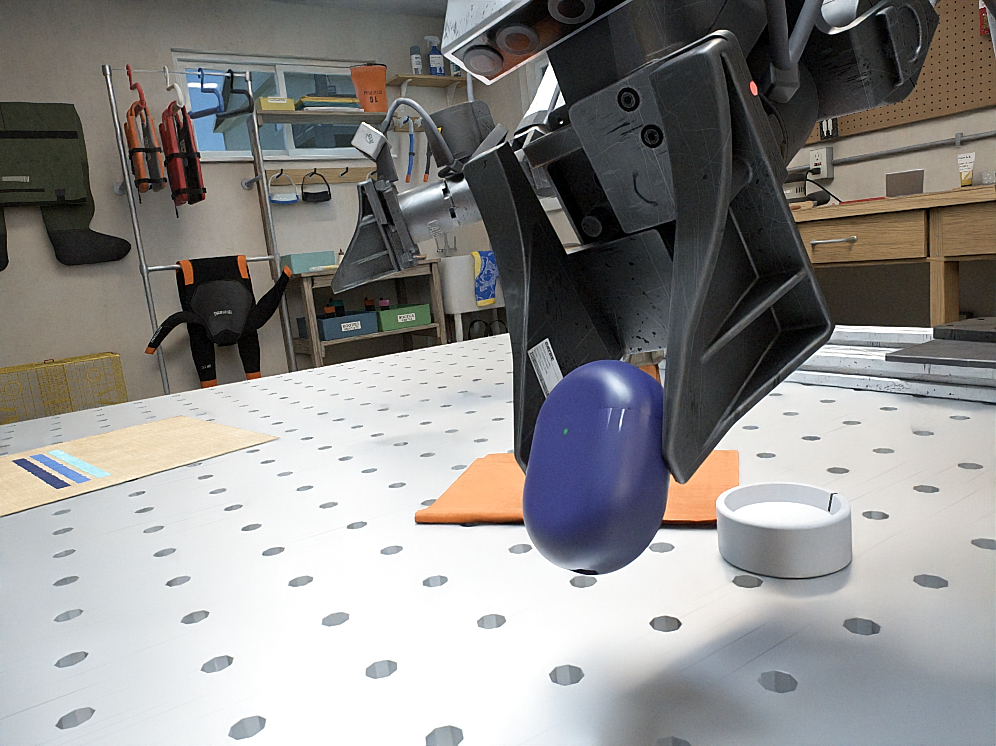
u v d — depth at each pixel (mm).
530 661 262
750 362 226
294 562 376
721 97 196
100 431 807
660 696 233
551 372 259
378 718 238
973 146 2389
